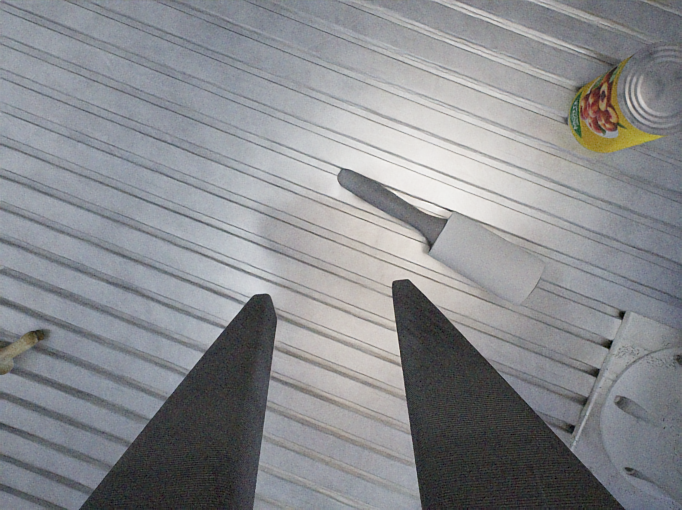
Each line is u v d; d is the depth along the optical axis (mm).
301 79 527
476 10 520
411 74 522
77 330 569
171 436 82
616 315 543
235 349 98
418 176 529
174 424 84
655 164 519
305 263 541
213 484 74
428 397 83
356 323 543
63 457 567
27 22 535
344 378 548
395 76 523
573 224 533
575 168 522
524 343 549
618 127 440
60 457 567
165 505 72
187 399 89
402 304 104
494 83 519
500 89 521
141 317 552
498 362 540
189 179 552
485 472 70
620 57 513
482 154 528
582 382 537
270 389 552
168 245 545
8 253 553
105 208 546
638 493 530
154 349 554
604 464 530
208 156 549
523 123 521
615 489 544
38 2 533
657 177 519
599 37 512
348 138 541
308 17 527
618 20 510
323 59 532
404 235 535
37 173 546
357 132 529
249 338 101
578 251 528
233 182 538
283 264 542
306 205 536
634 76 417
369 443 564
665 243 524
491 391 82
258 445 90
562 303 532
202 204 541
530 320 535
